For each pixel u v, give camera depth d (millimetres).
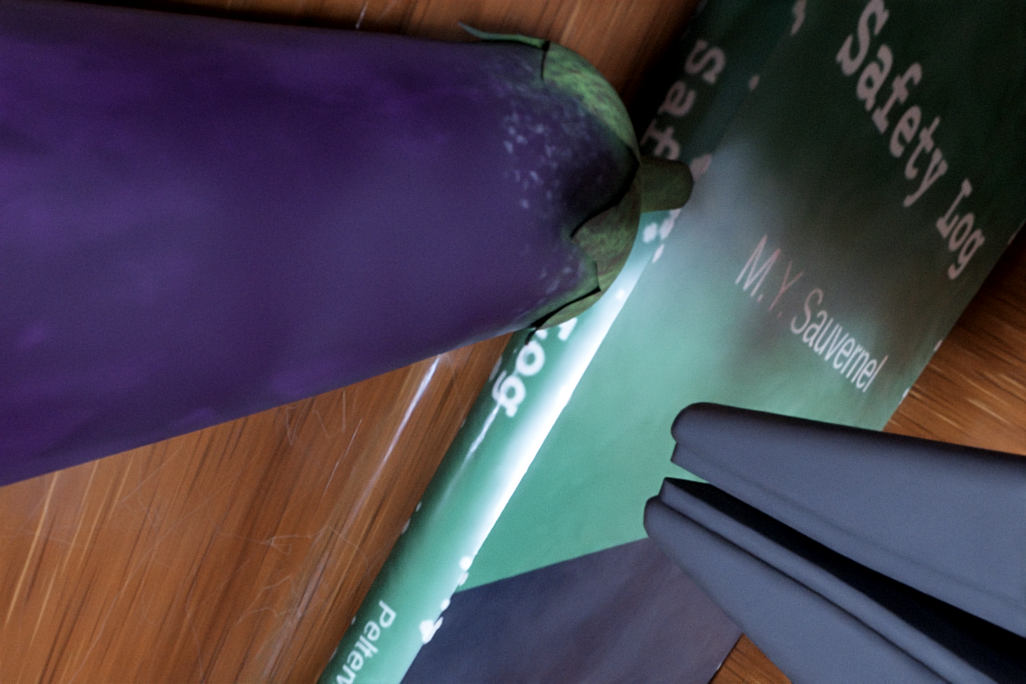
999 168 267
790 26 178
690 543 57
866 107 208
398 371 186
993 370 335
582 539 231
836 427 51
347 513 199
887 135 220
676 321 206
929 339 301
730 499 60
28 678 169
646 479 235
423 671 217
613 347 196
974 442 339
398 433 196
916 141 230
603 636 267
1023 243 328
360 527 204
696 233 194
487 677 238
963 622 50
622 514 237
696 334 214
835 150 209
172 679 192
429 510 206
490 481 201
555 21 165
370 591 216
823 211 220
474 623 220
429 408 197
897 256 256
